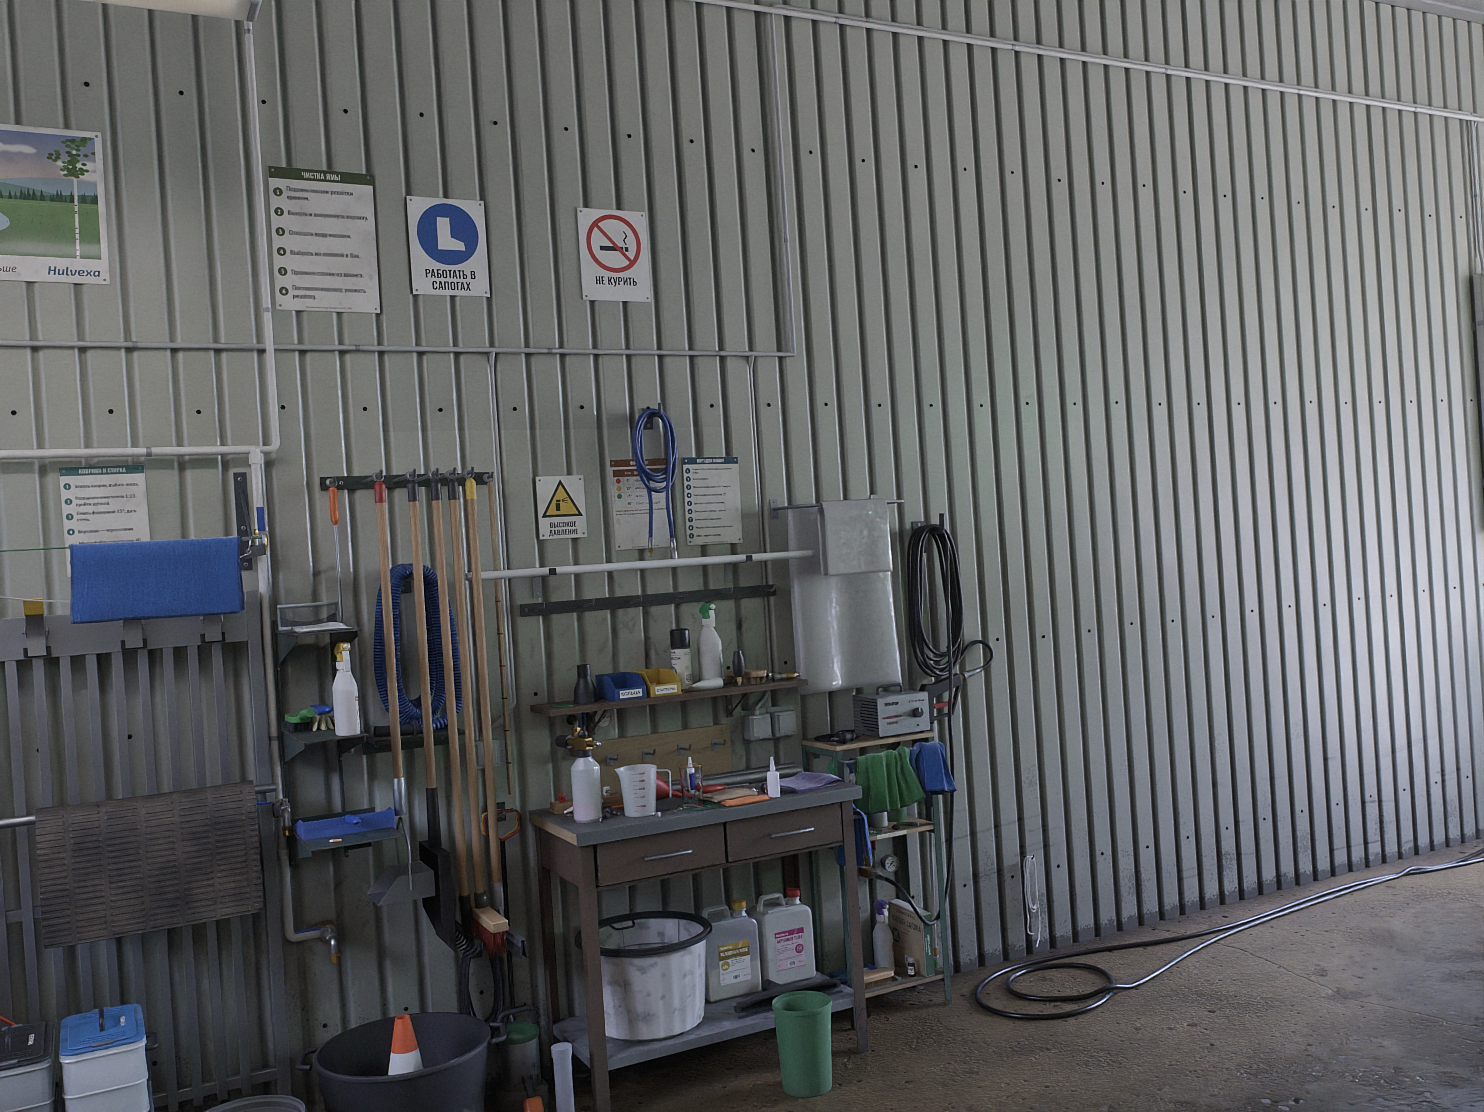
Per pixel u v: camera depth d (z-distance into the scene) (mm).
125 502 3552
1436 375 6170
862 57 4713
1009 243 5004
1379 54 6061
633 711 4228
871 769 4282
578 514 4156
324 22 3842
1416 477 6081
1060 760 5060
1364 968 4565
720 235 4424
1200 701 5399
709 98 4422
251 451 3660
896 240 4759
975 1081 3831
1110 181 5266
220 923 3636
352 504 3846
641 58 4319
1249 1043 3977
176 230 3634
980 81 4958
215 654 3584
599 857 3708
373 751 3838
